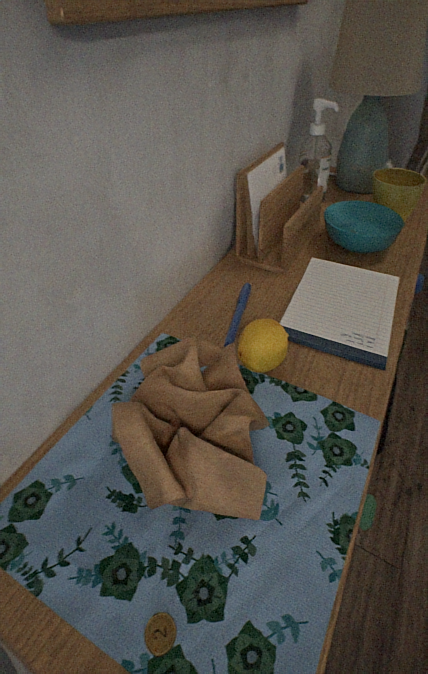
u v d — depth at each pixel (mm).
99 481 398
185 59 517
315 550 345
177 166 552
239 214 678
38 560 343
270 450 421
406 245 753
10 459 407
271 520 365
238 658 290
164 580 330
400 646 1042
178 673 284
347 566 337
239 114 679
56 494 389
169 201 554
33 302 390
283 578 329
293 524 362
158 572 334
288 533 356
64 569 338
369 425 443
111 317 498
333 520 364
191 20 510
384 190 777
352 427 441
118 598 321
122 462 414
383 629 1070
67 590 326
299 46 850
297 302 609
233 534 356
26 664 300
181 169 562
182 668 286
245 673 284
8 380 384
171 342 553
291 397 474
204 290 652
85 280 445
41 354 413
